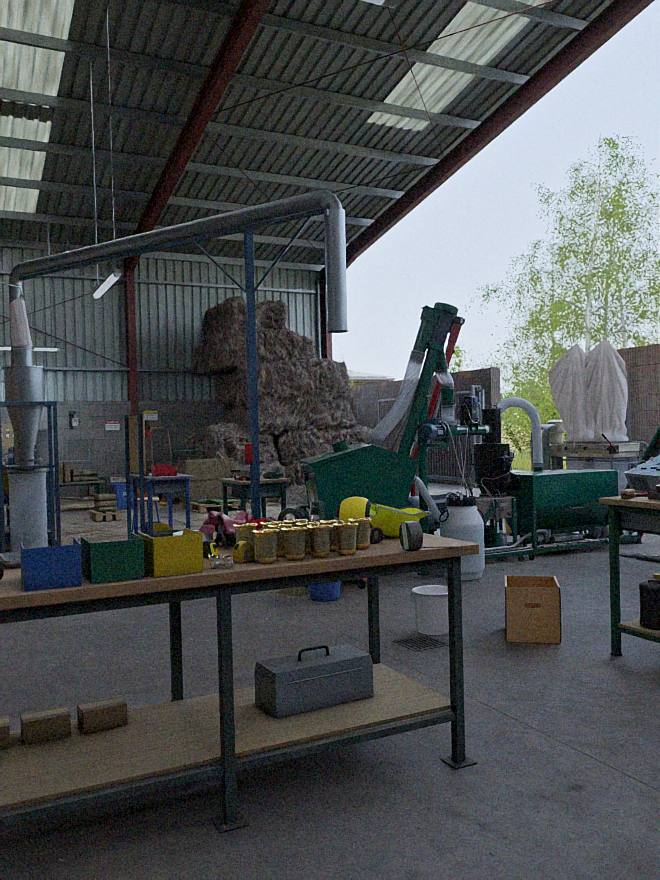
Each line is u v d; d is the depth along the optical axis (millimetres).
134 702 3645
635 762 2859
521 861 2228
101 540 9412
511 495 7530
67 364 16008
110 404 16112
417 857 2263
